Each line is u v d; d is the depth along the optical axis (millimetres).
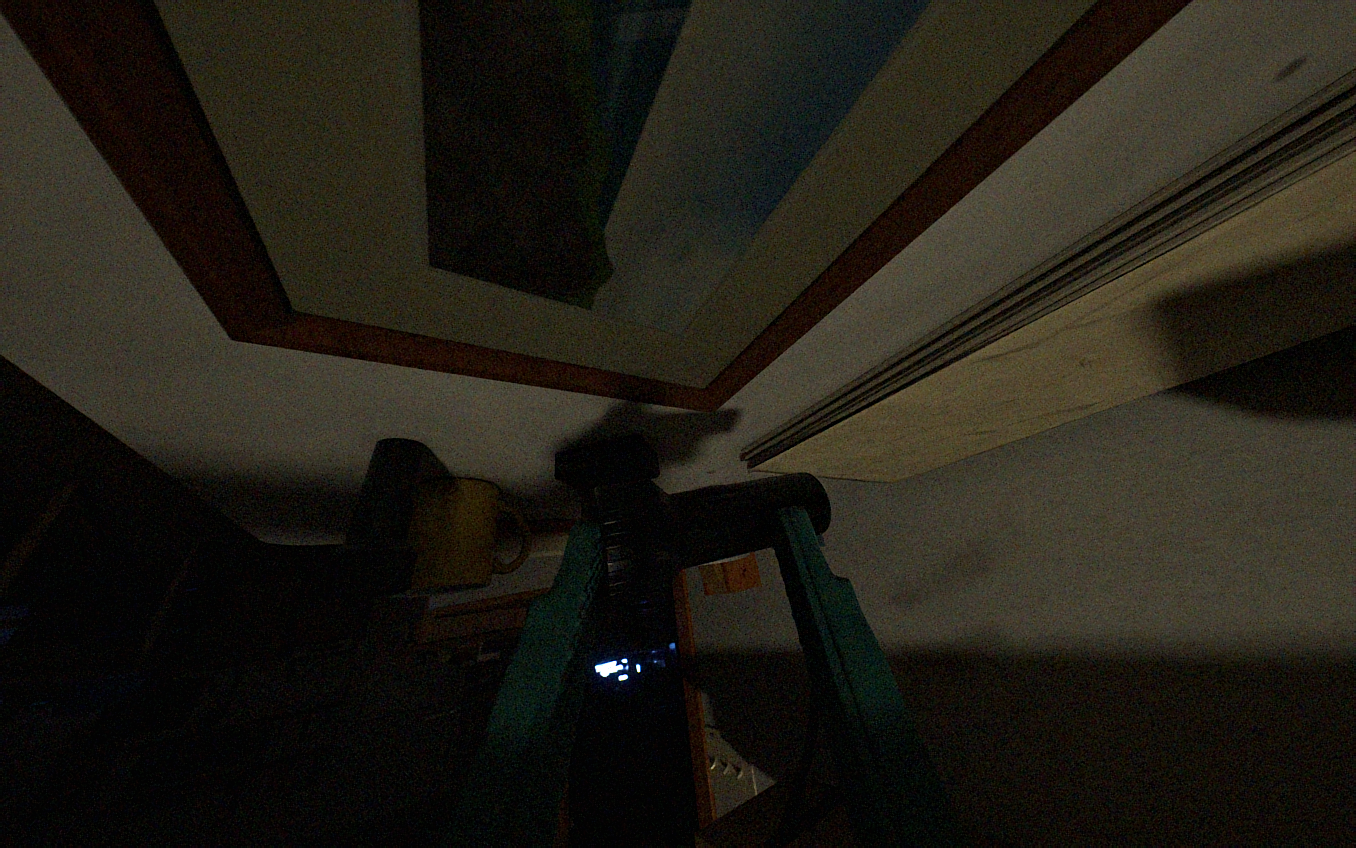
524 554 369
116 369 169
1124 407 391
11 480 1483
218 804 3177
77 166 103
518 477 364
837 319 218
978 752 443
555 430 288
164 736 3192
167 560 2689
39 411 1169
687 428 322
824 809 516
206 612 3611
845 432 313
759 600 770
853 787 79
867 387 280
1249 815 299
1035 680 413
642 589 127
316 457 268
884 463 425
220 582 3226
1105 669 373
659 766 3640
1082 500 405
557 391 240
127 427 206
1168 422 365
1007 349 226
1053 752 393
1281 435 314
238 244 115
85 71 76
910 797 70
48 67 75
